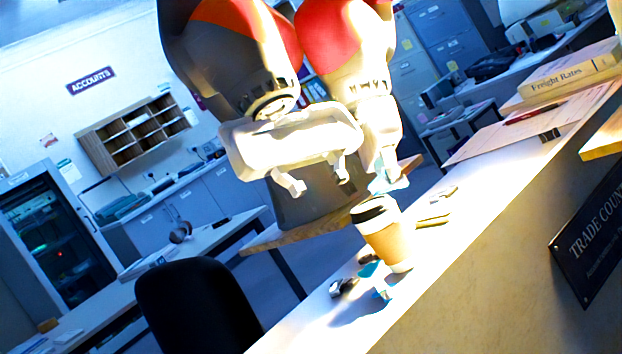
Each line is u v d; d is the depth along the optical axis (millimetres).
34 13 6007
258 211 4417
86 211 6800
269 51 1117
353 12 1269
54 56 6984
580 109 1451
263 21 1130
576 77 1641
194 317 2041
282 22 1615
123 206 6631
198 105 7832
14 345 6139
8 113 6586
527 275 1129
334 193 1625
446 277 1019
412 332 955
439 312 994
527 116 1591
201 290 1936
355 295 1119
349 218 1539
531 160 1310
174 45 1143
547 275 1160
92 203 6854
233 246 6927
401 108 6732
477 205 1227
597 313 1217
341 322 1045
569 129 1372
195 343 2092
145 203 6644
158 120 7485
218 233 4372
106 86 7236
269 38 1126
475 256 1067
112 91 7262
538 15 5381
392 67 6398
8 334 6132
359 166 1679
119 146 7117
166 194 6606
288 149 1087
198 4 1230
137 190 7163
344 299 1127
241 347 1885
